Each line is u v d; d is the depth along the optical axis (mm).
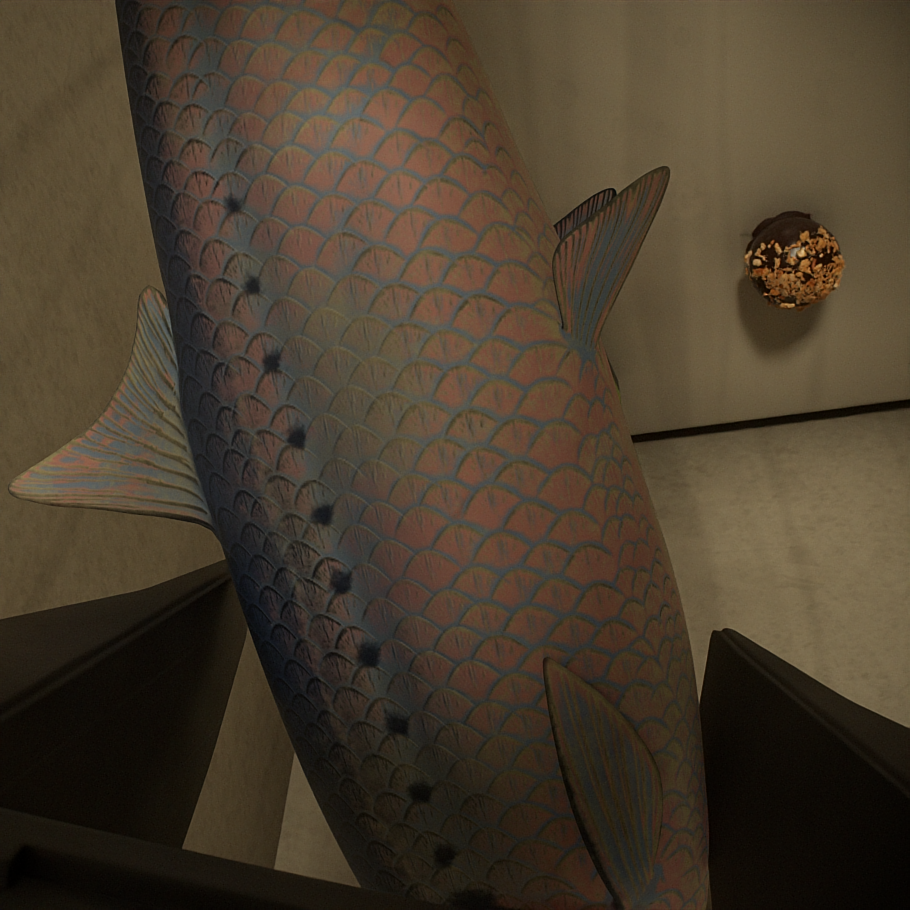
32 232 218
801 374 346
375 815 107
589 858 98
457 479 93
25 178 218
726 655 110
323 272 94
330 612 102
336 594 101
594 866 98
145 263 272
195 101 98
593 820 94
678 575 336
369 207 92
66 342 226
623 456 97
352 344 94
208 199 99
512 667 95
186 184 100
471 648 95
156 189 103
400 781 103
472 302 91
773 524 338
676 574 337
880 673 281
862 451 348
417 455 93
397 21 91
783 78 277
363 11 91
